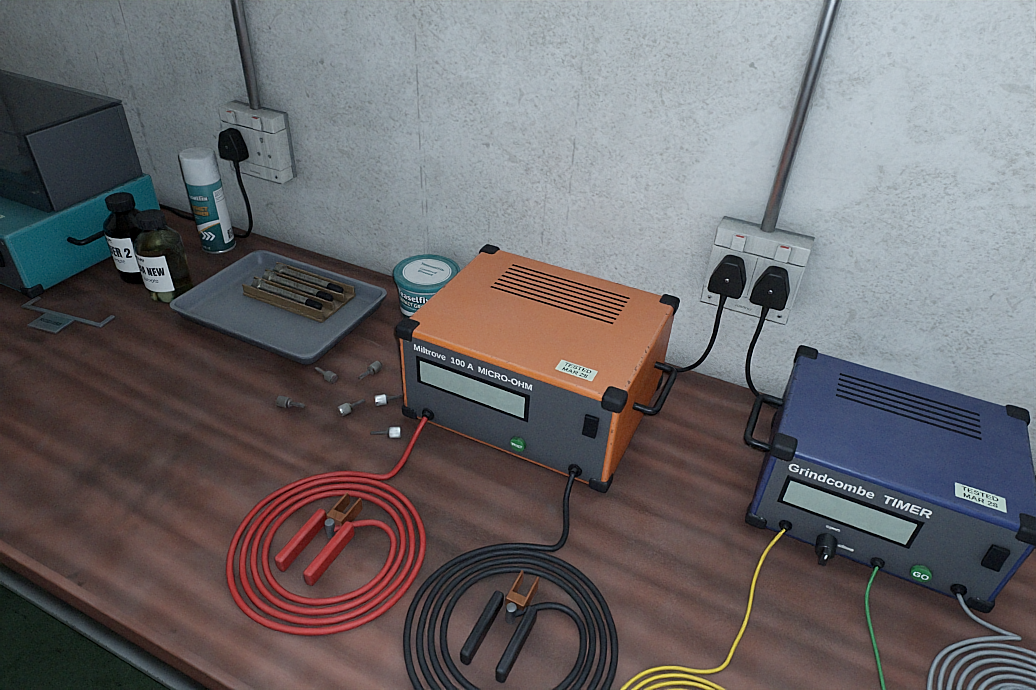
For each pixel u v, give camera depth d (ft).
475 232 4.022
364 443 3.306
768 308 3.254
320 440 3.310
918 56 2.647
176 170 4.897
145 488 3.038
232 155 4.240
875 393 2.988
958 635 2.640
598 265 3.772
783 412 2.884
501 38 3.337
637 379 2.978
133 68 4.549
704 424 3.508
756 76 2.932
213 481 3.084
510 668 2.429
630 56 3.116
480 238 4.029
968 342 3.125
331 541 2.763
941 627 2.664
